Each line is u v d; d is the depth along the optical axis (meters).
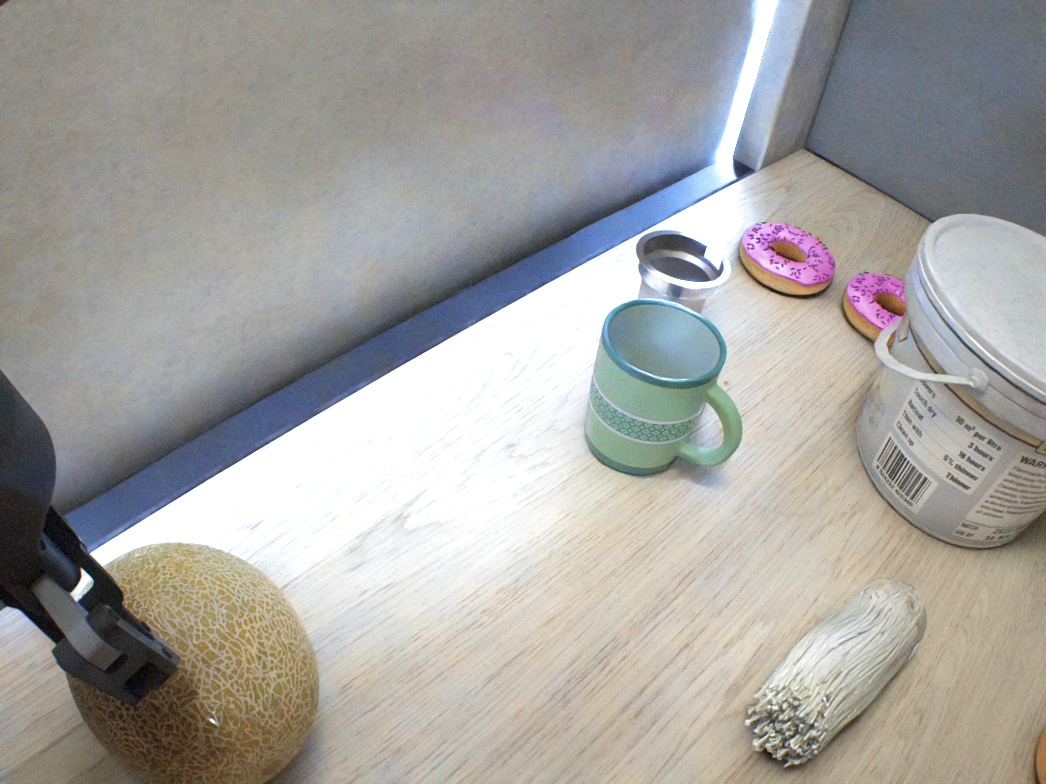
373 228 0.655
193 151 0.479
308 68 0.506
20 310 0.444
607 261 0.842
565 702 0.514
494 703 0.507
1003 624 0.587
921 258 0.578
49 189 0.413
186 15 0.412
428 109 0.616
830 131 1.061
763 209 0.962
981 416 0.546
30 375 0.477
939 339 0.549
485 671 0.522
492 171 0.724
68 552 0.266
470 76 0.626
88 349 0.505
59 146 0.402
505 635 0.543
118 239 0.475
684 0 0.769
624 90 0.796
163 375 0.574
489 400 0.688
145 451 0.602
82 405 0.527
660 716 0.513
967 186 0.958
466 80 0.625
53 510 0.262
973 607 0.597
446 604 0.553
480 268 0.804
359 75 0.543
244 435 0.629
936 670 0.554
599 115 0.792
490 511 0.611
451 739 0.486
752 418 0.712
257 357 0.642
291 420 0.646
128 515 0.563
